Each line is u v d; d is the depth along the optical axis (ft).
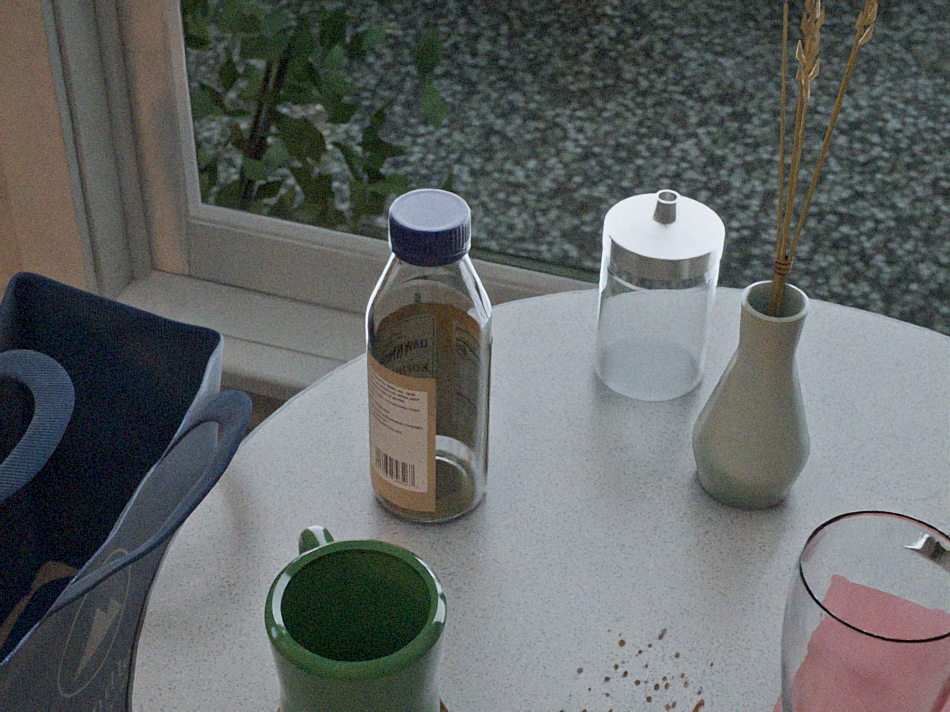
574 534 2.987
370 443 2.970
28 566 4.151
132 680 2.688
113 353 3.663
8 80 4.195
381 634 2.573
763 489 2.988
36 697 3.099
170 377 3.652
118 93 4.381
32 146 4.310
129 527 3.347
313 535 2.540
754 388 2.896
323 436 3.192
